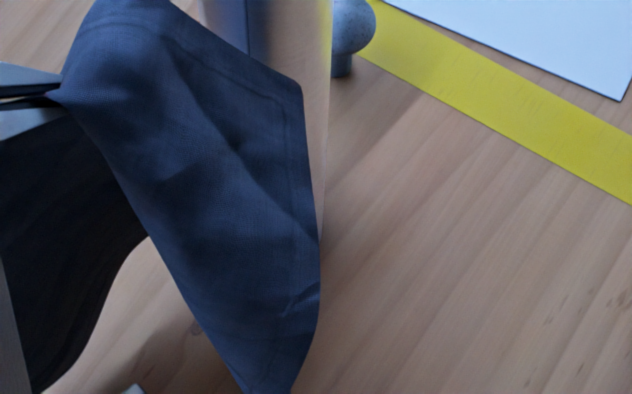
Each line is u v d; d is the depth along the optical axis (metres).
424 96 0.549
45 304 0.398
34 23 0.562
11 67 0.276
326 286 0.512
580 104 0.549
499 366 0.499
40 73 0.287
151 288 0.511
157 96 0.297
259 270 0.319
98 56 0.289
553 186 0.532
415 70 0.554
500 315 0.508
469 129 0.543
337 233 0.522
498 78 0.553
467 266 0.516
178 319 0.505
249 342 0.330
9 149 0.309
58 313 0.420
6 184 0.320
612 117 0.546
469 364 0.499
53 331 0.425
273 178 0.328
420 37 0.561
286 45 0.354
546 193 0.531
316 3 0.344
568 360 0.500
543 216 0.526
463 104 0.548
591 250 0.520
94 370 0.496
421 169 0.535
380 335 0.504
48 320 0.411
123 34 0.292
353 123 0.543
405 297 0.510
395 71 0.554
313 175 0.446
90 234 0.404
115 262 0.471
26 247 0.355
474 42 0.561
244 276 0.318
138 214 0.313
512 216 0.526
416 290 0.512
